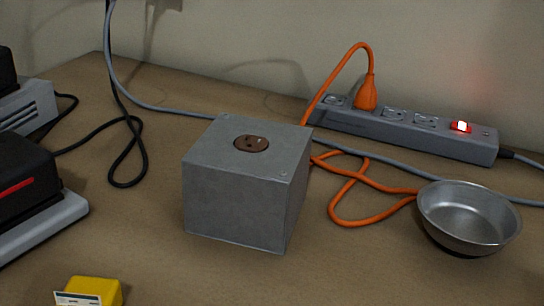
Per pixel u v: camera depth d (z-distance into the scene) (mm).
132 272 434
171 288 420
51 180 457
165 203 521
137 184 548
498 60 623
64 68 824
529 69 612
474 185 507
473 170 604
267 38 749
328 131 675
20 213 450
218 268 442
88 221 491
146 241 469
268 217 441
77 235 473
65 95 726
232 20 760
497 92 642
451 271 452
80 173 562
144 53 867
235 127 493
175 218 500
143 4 818
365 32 680
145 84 783
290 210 447
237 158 442
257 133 484
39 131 640
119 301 391
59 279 423
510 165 618
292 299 415
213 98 751
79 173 562
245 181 427
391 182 574
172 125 670
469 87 655
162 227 487
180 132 654
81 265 439
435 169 602
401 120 642
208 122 682
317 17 699
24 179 432
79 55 937
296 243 475
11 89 598
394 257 465
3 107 569
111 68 676
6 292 407
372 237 488
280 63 759
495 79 636
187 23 798
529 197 559
